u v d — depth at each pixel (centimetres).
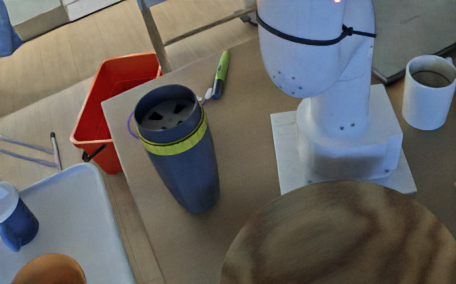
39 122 204.6
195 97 52.7
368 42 48.5
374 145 56.5
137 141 77.6
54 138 192.3
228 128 75.7
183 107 56.5
